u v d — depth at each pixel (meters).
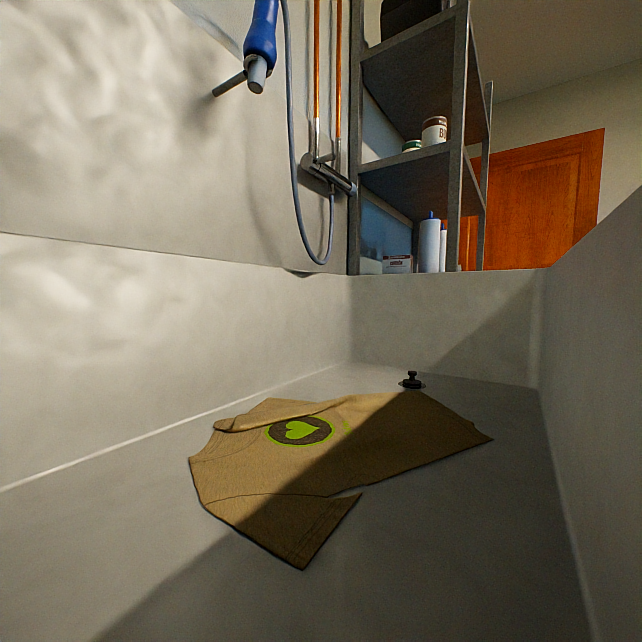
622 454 0.181
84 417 0.410
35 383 0.366
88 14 0.399
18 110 0.349
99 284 0.416
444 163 0.923
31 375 0.362
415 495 0.342
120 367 0.444
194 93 0.532
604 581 0.198
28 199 0.360
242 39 0.628
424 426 0.489
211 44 0.555
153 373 0.486
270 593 0.228
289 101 0.604
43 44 0.364
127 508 0.318
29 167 0.359
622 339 0.193
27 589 0.230
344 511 0.313
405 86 1.086
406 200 1.280
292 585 0.235
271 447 0.444
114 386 0.439
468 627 0.206
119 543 0.273
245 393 0.657
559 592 0.230
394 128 1.375
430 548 0.270
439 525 0.297
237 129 0.615
